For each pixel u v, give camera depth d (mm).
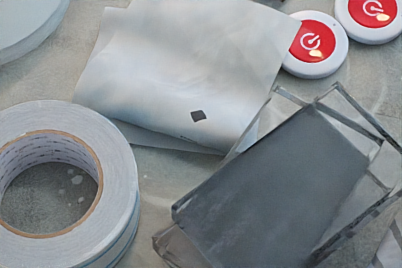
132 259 748
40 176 775
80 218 761
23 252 696
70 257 695
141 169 779
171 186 773
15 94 805
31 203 765
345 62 823
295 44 815
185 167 780
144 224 760
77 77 812
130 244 753
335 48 813
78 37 828
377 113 803
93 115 742
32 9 799
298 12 828
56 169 778
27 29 801
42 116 741
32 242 699
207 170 780
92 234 703
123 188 718
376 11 831
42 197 768
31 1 797
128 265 746
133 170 724
